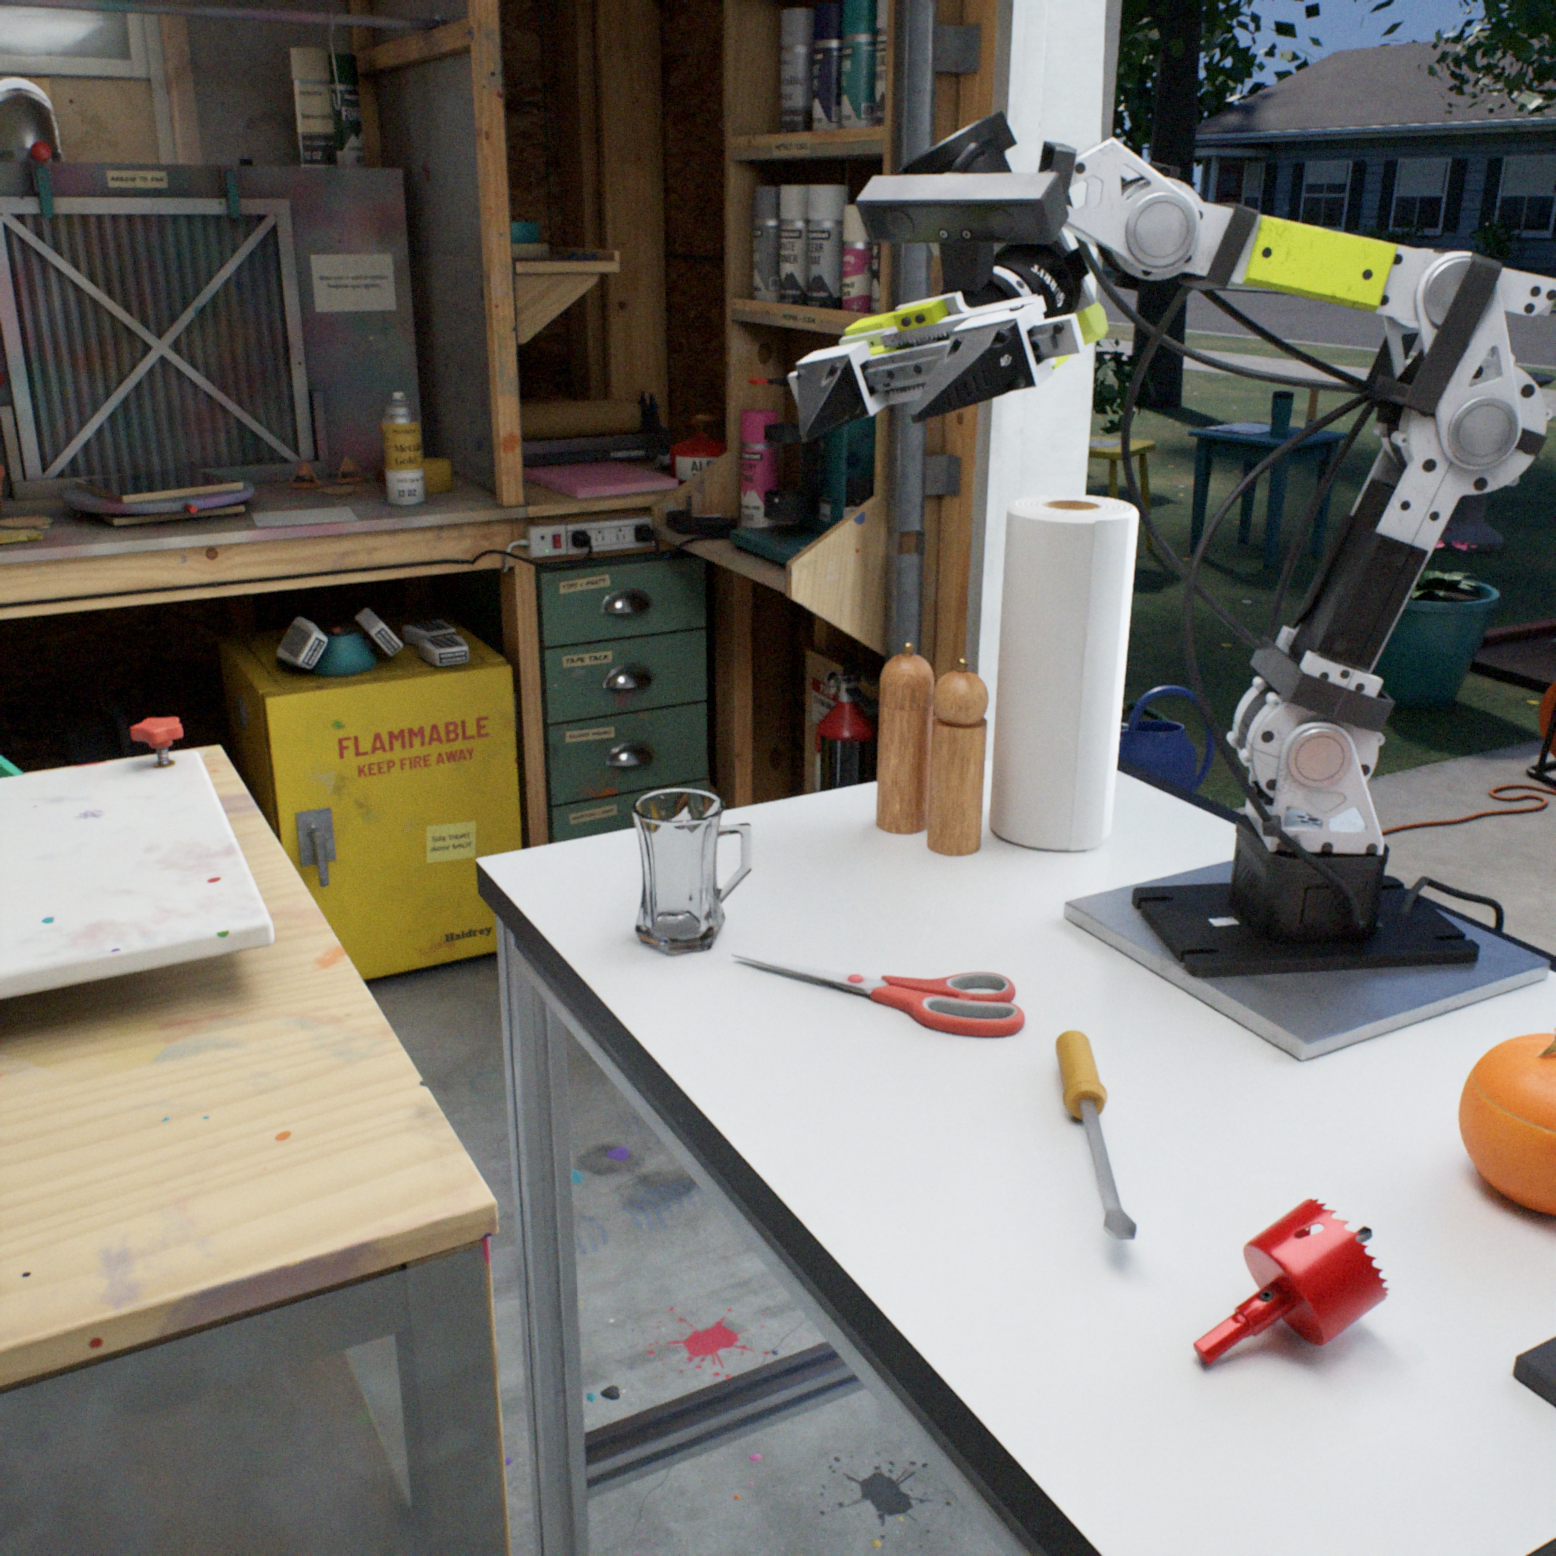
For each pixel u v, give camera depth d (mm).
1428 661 4306
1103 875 1237
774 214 2598
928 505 2415
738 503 2823
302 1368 829
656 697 2904
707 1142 912
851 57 2291
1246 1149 877
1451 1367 713
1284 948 1063
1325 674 1008
